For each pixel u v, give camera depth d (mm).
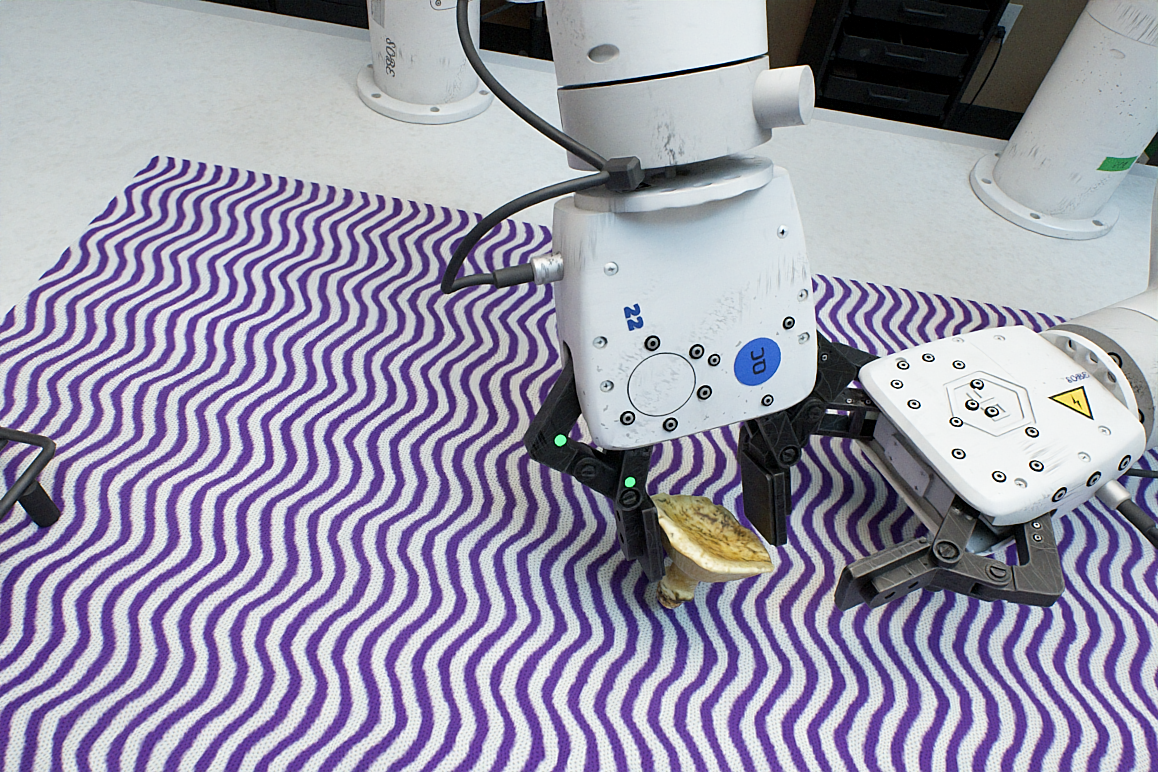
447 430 462
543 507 433
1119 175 642
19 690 343
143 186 588
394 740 345
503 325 527
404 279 548
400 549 407
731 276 291
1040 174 654
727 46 248
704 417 315
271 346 493
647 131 255
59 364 466
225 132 648
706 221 280
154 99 671
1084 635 414
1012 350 392
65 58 702
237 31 767
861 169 710
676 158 257
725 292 292
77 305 500
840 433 414
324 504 421
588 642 384
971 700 383
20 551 386
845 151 728
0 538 389
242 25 776
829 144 734
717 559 333
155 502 411
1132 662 406
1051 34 2375
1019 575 336
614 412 304
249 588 385
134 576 383
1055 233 662
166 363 475
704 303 292
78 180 587
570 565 411
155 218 565
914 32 2176
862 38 1979
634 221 275
